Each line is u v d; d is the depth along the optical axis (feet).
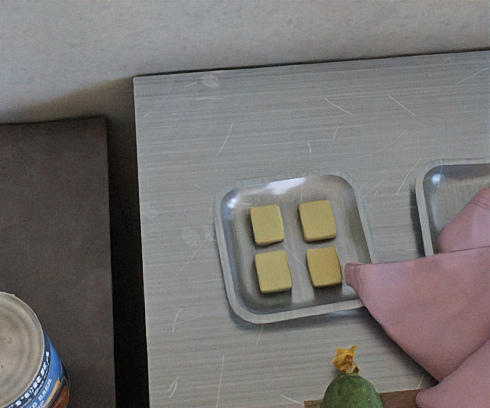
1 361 1.979
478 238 2.212
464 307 2.134
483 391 1.975
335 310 2.172
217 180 2.391
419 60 2.595
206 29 2.405
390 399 2.113
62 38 2.372
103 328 2.392
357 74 2.566
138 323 3.457
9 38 2.348
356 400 1.965
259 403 2.111
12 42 2.364
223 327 2.197
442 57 2.602
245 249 2.294
